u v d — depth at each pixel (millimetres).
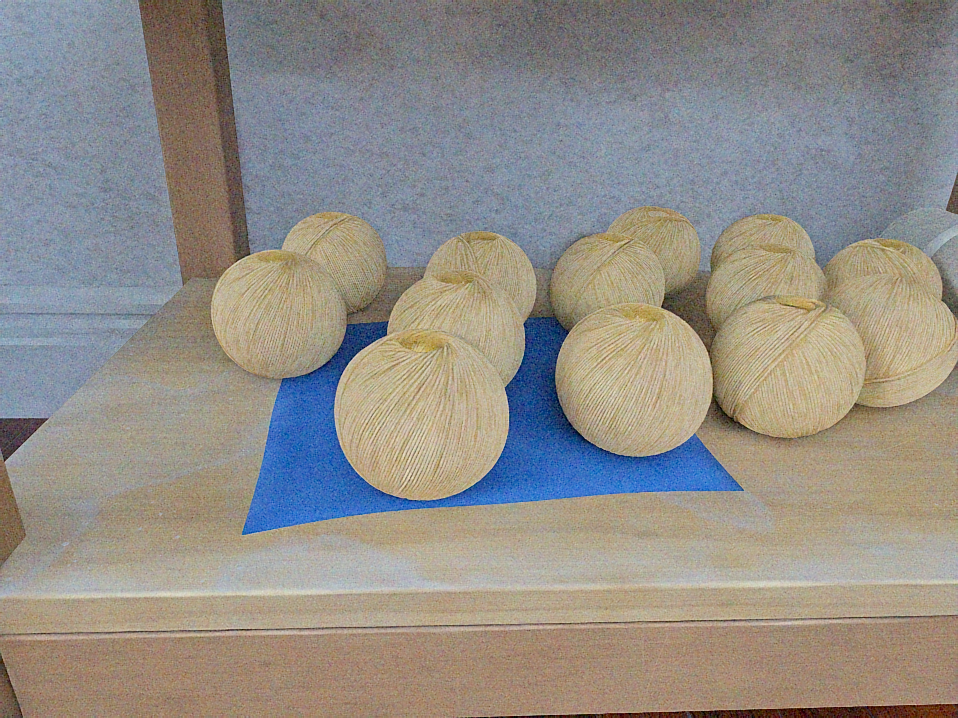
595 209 815
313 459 395
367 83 744
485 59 741
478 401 332
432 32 727
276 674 323
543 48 739
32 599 297
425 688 332
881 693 351
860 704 353
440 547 332
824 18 742
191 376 486
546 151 784
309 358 464
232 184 661
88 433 415
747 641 330
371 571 316
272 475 380
